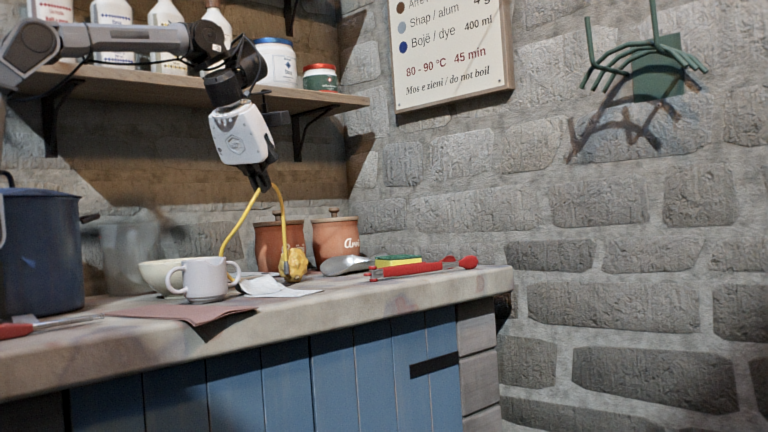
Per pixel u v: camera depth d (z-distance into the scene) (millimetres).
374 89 1797
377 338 1195
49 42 938
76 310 1108
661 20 1240
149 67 1490
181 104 1518
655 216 1268
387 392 1206
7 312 990
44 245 1032
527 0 1443
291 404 1055
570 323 1406
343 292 1105
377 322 1197
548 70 1414
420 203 1698
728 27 1157
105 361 813
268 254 1537
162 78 1306
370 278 1260
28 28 921
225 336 932
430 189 1673
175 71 1386
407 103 1675
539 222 1450
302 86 1798
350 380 1145
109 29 1015
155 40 1064
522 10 1455
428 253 1686
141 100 1444
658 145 1254
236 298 1126
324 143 1845
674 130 1232
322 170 1836
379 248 1811
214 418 958
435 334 1307
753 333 1153
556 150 1411
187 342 891
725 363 1189
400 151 1737
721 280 1188
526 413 1498
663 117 1245
